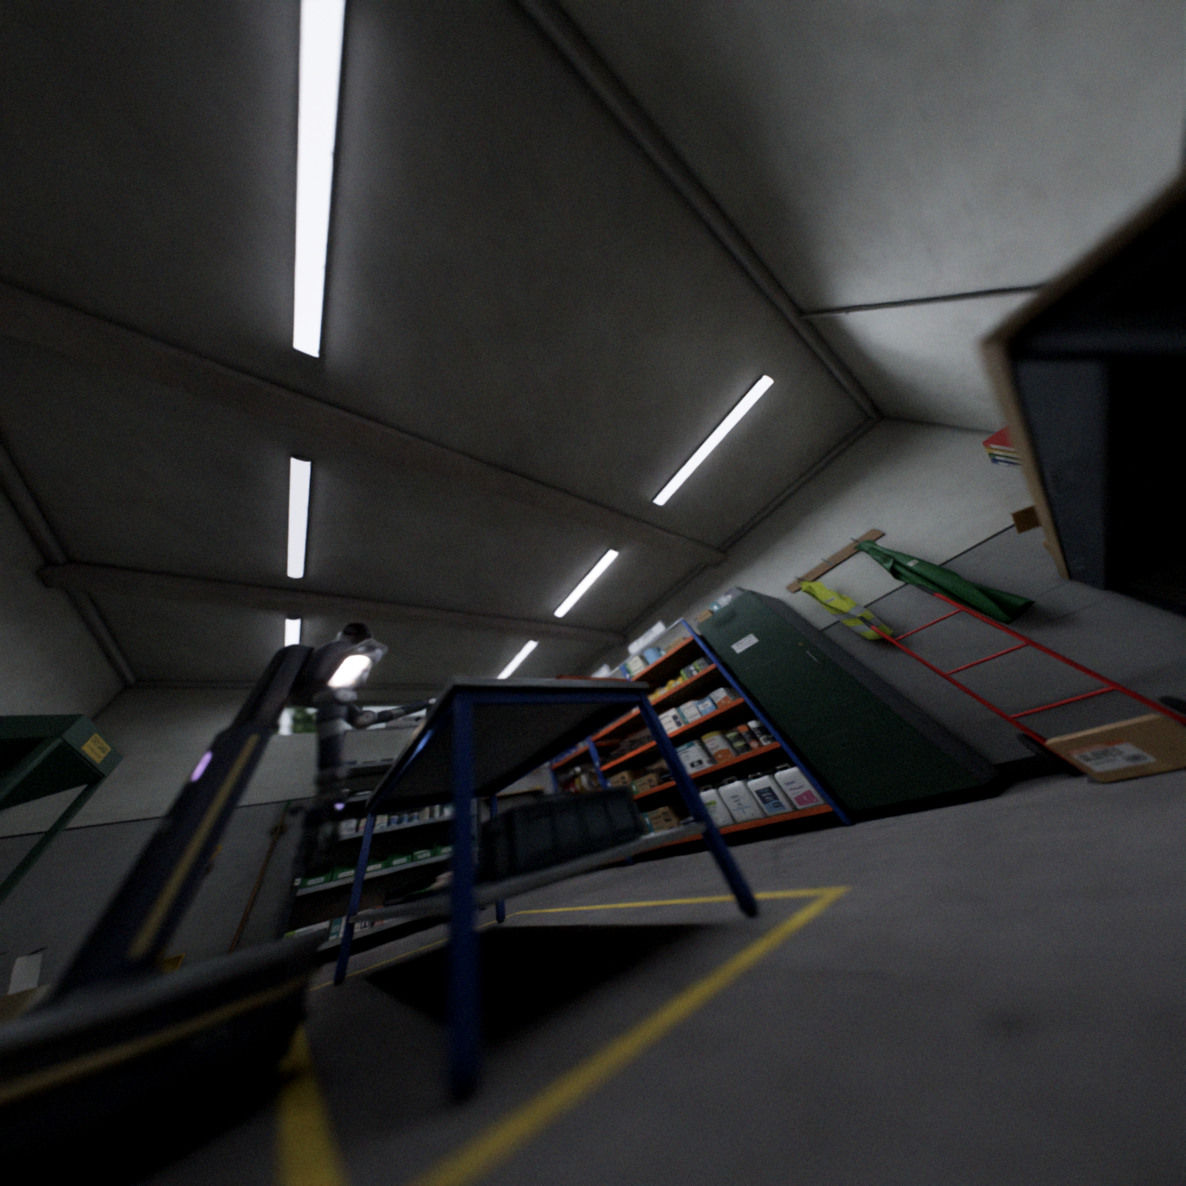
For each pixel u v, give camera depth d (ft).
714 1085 1.183
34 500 5.837
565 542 9.528
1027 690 5.459
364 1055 2.198
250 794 9.176
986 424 6.456
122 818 7.867
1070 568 4.770
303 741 10.750
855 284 4.826
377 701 13.123
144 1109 1.623
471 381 5.898
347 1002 3.563
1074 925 1.490
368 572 8.780
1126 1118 0.771
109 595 7.616
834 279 4.937
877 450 8.248
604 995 2.085
